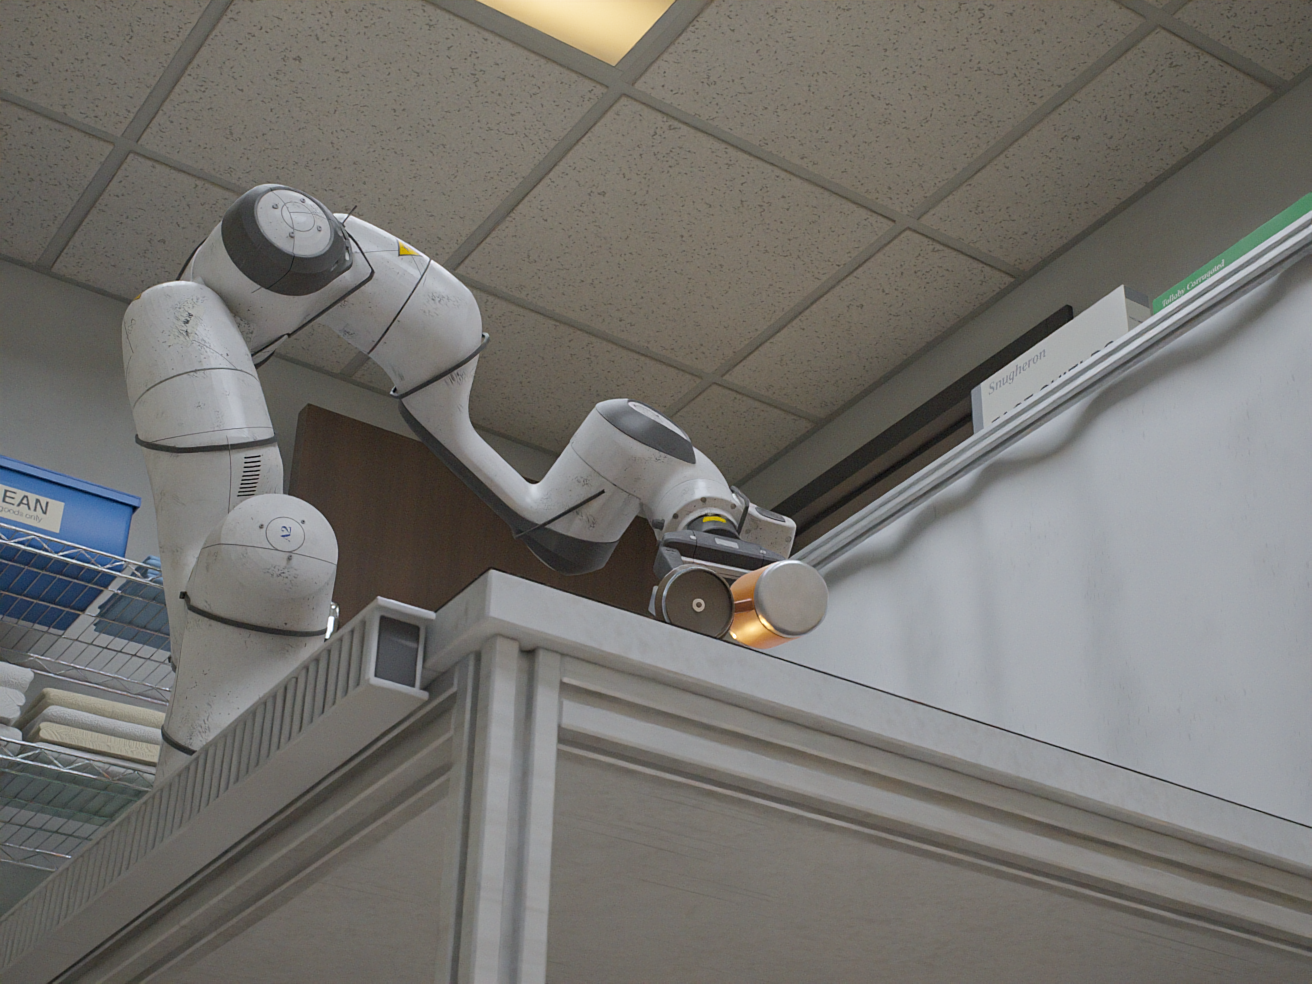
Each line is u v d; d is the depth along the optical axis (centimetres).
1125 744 243.7
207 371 171.6
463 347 191.3
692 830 111.6
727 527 190.6
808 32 320.1
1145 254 349.7
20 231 367.5
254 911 113.0
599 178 351.5
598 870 117.2
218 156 348.4
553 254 370.3
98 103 337.6
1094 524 260.3
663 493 197.5
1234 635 234.1
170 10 318.7
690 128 340.1
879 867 116.1
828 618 305.2
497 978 83.7
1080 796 106.7
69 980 131.4
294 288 178.4
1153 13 316.8
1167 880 109.2
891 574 296.8
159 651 360.5
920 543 291.1
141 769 302.2
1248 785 225.4
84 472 366.9
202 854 109.6
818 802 98.3
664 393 409.5
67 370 373.6
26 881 330.6
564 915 124.1
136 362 173.3
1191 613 240.0
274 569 157.9
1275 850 113.7
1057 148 343.3
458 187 354.3
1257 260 242.9
